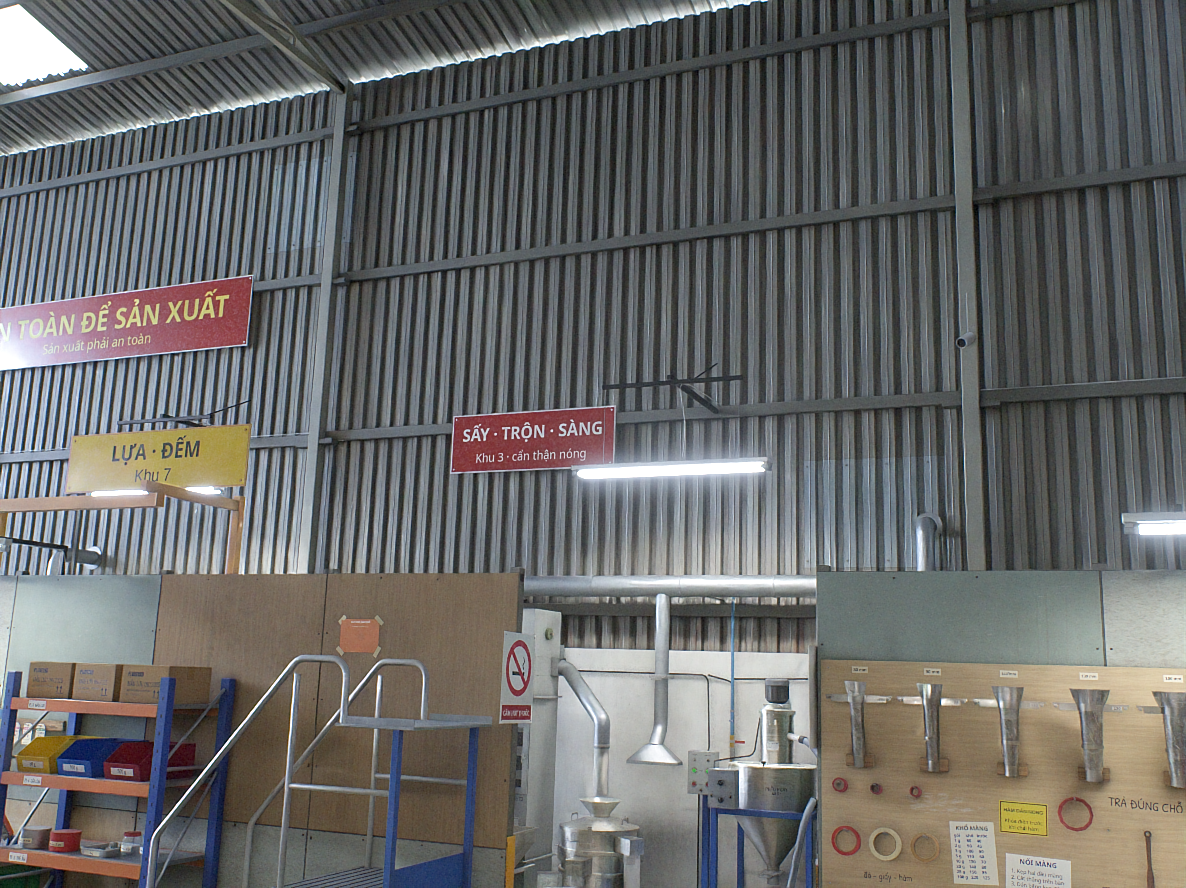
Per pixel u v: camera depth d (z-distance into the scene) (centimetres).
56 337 1052.6
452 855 458.3
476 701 497.5
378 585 528.9
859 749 422.3
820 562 742.9
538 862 729.6
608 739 698.8
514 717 490.1
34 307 1072.1
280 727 534.9
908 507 724.8
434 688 506.9
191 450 592.3
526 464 833.0
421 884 436.5
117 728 573.0
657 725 731.1
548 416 833.7
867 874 419.3
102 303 1037.6
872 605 439.2
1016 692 402.5
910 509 723.9
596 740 698.1
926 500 721.2
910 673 427.2
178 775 532.3
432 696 506.5
